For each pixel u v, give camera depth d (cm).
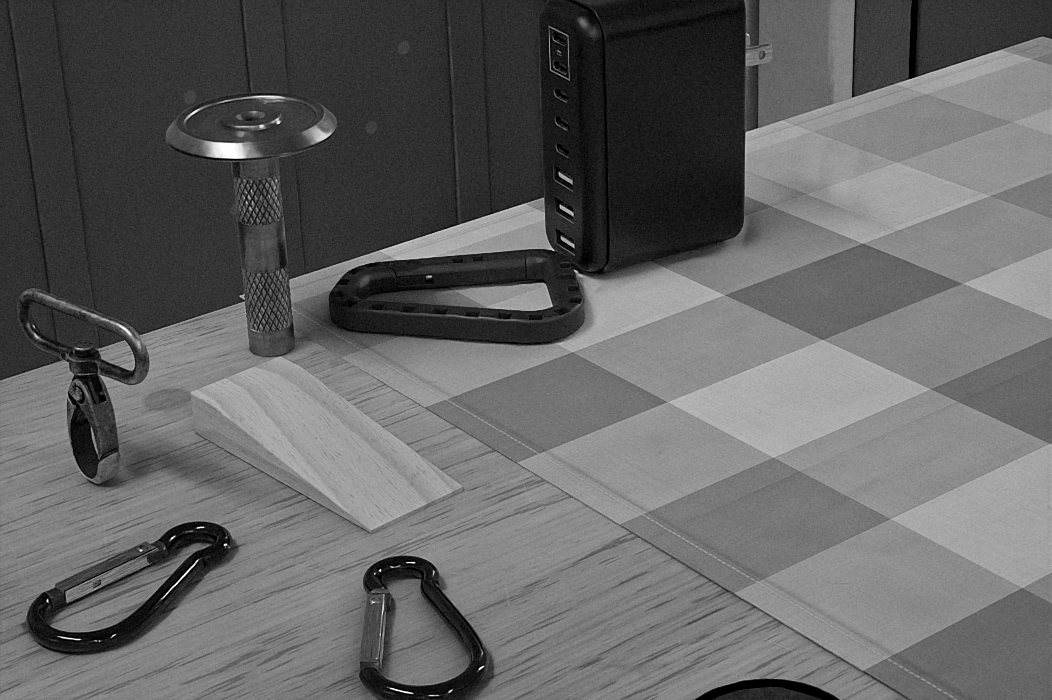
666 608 53.2
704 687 50.2
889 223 74.1
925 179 77.6
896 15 201.7
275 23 201.4
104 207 198.0
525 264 70.8
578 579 54.6
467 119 218.1
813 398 62.8
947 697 49.4
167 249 203.4
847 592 53.5
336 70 207.6
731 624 52.5
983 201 75.5
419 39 211.9
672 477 58.9
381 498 58.0
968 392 62.8
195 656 52.1
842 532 56.0
